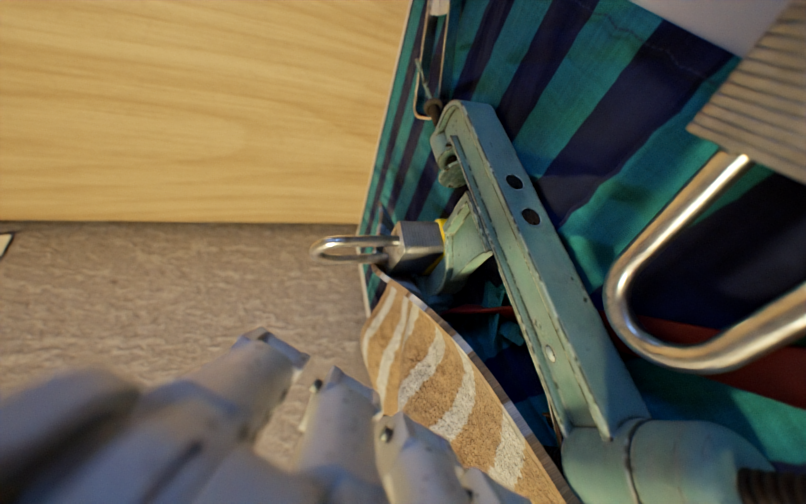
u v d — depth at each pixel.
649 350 0.087
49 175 0.461
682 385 0.093
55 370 0.417
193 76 0.402
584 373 0.097
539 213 0.131
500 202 0.133
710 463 0.068
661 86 0.097
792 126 0.055
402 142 0.333
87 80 0.378
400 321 0.332
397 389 0.336
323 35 0.399
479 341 0.197
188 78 0.402
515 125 0.162
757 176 0.077
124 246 0.550
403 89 0.327
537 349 0.118
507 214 0.128
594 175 0.119
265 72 0.418
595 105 0.119
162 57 0.377
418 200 0.292
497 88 0.176
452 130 0.181
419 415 0.199
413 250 0.201
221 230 0.628
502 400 0.120
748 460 0.070
